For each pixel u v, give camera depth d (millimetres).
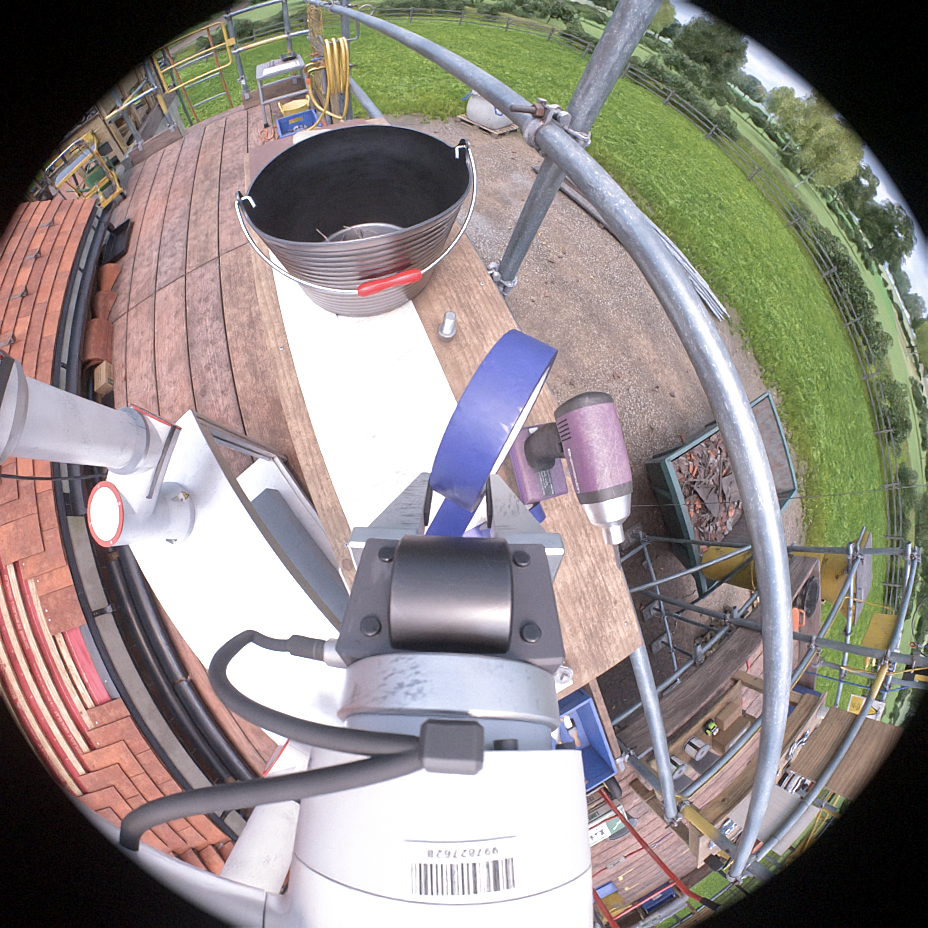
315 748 56
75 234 689
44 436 157
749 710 1475
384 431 512
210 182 1302
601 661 522
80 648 569
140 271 1163
